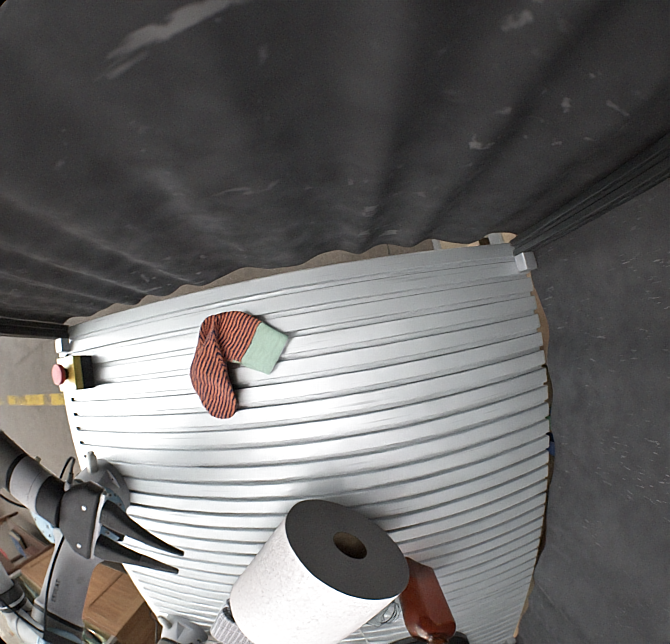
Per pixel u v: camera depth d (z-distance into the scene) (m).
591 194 0.217
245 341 0.394
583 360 0.312
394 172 0.215
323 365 0.407
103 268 0.248
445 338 0.410
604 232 0.238
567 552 0.288
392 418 0.400
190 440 0.396
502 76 0.102
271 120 0.135
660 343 0.174
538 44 0.069
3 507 0.954
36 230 0.134
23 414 1.077
